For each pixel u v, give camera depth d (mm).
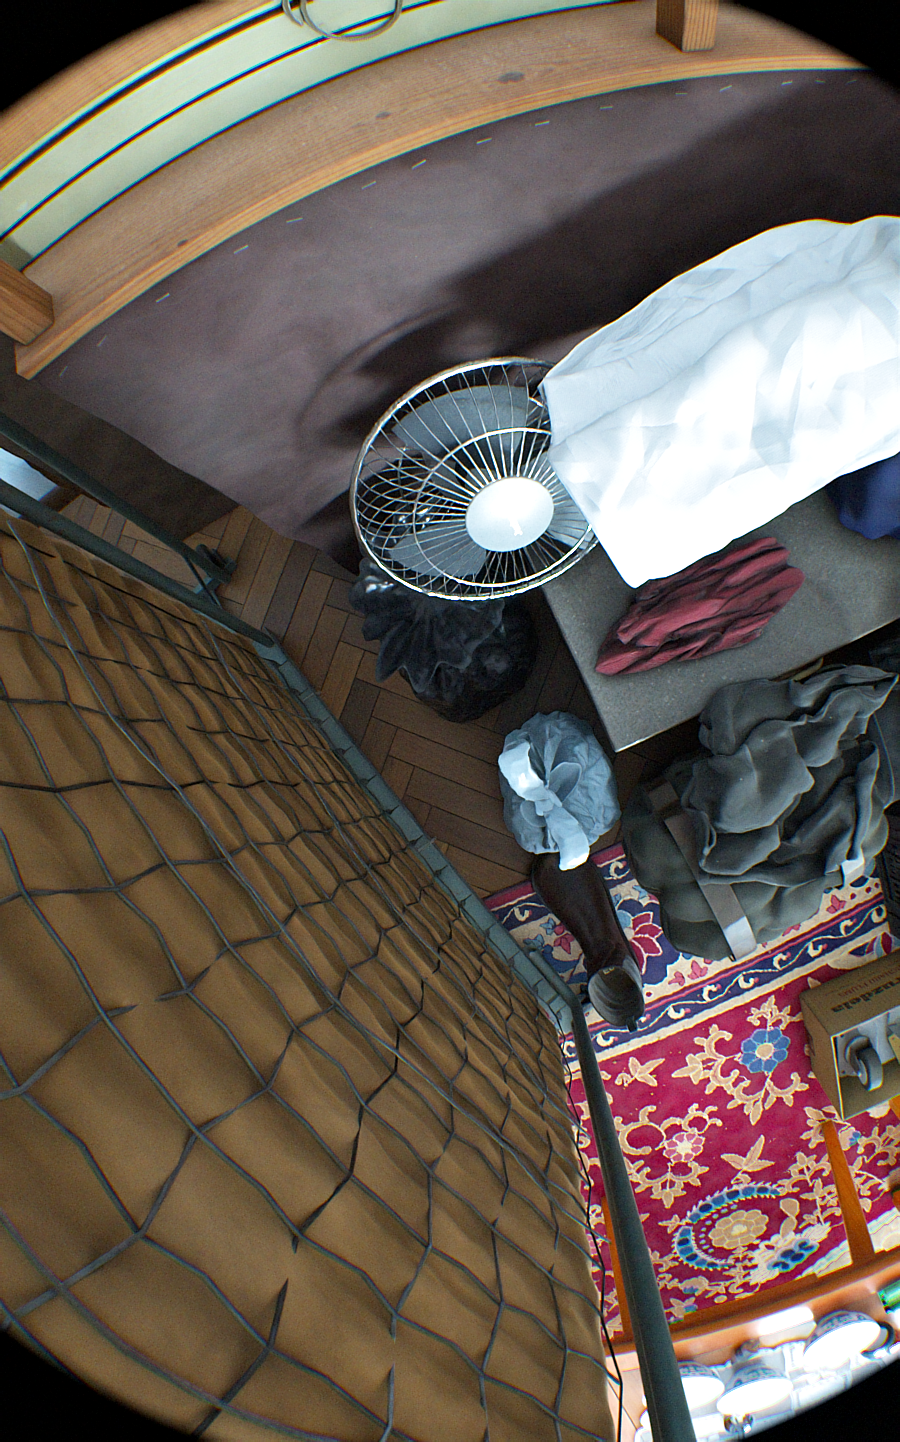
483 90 292
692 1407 559
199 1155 228
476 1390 210
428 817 1196
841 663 908
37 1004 209
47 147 254
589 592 717
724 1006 1108
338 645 1221
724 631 673
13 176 258
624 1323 780
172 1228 181
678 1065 1120
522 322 589
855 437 371
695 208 457
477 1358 231
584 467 444
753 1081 1096
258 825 575
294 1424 125
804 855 677
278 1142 278
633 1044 1134
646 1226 1124
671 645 694
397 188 353
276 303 428
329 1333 186
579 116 321
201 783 538
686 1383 604
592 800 927
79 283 337
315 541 916
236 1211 215
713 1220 1101
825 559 675
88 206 325
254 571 1247
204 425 545
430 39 291
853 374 353
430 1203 332
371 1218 290
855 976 1038
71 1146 175
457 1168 399
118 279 331
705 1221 1104
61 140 252
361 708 1214
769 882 667
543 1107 658
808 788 650
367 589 810
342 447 705
